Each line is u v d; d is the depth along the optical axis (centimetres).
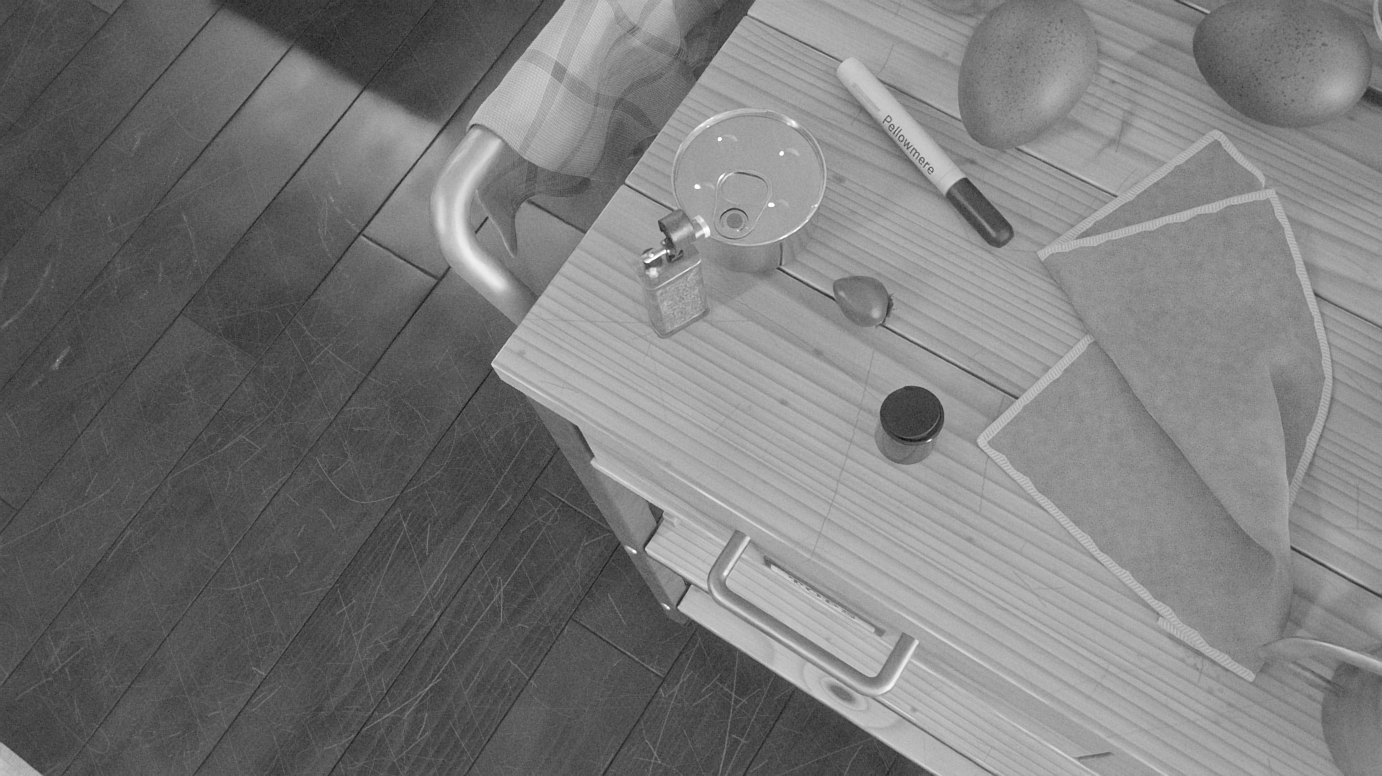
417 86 163.7
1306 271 57.0
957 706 89.4
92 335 154.7
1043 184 59.4
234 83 165.8
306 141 162.0
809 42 63.0
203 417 150.0
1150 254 57.4
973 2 61.6
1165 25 61.9
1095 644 52.1
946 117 61.0
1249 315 56.0
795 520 54.7
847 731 132.7
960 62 62.0
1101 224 58.3
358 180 159.6
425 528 143.4
